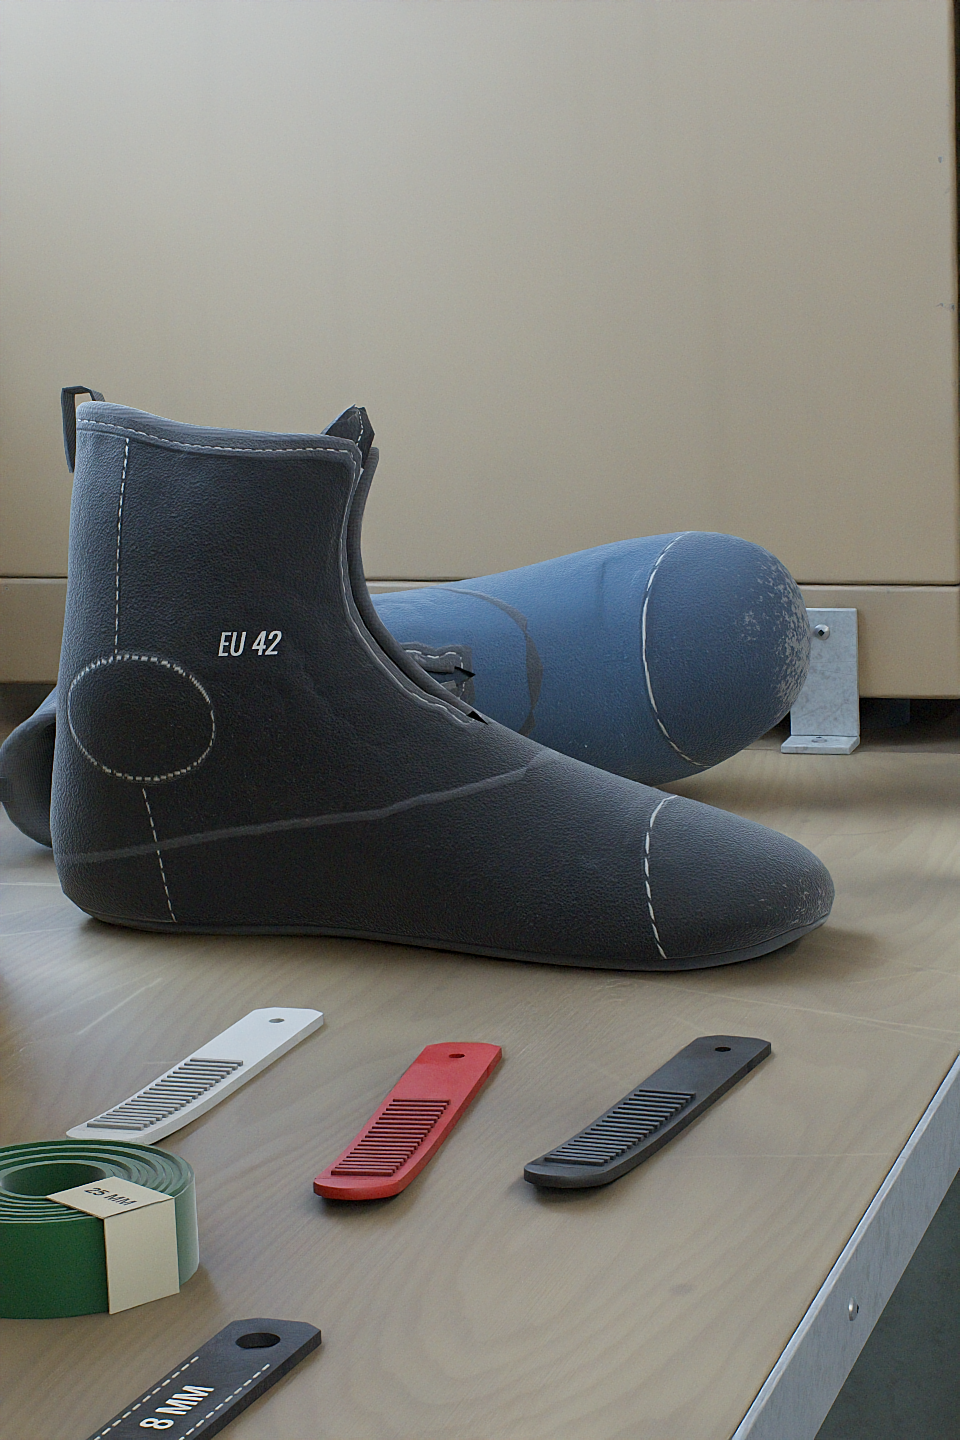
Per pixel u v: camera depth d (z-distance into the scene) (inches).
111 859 52.37
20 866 57.36
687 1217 39.84
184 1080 44.92
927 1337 64.05
